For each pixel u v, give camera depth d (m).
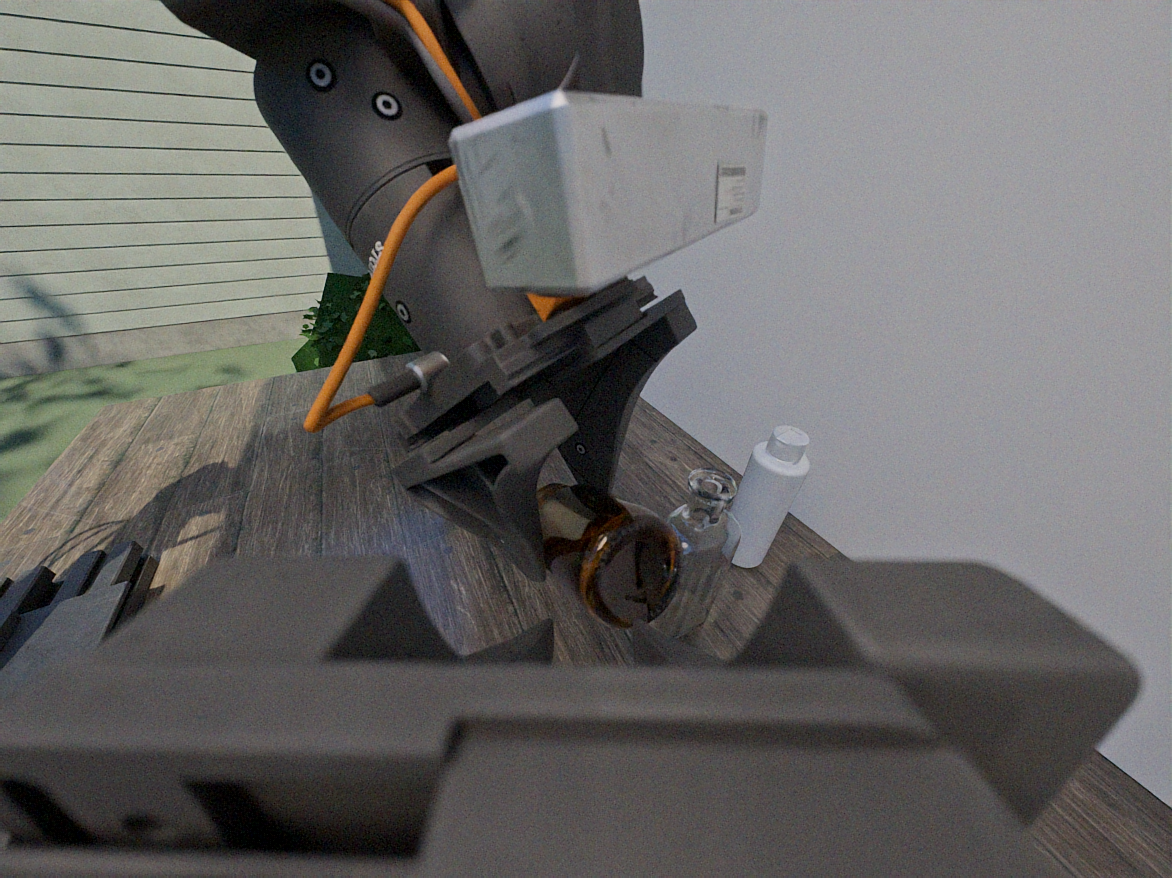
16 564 0.397
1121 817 0.260
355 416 0.635
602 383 0.169
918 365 0.324
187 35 1.847
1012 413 0.282
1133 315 0.226
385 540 0.432
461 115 0.106
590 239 0.055
